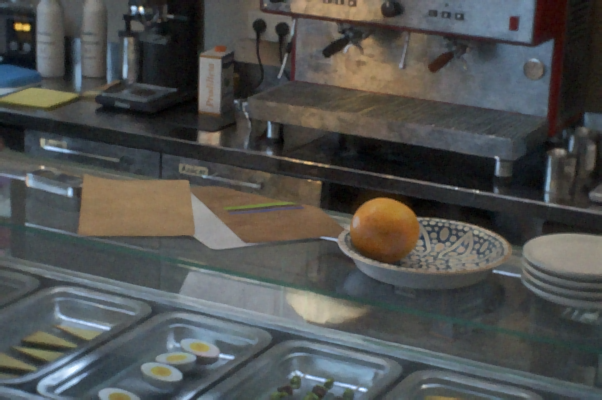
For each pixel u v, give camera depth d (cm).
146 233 185.9
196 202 199.1
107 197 196.3
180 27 430.4
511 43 359.9
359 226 175.4
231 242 184.0
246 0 447.1
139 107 418.8
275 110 385.5
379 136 373.9
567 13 373.2
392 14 368.4
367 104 400.5
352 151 389.9
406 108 382.7
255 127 409.7
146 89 433.4
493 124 370.2
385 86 397.5
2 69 454.0
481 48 382.8
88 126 406.7
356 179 373.6
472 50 375.1
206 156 391.9
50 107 420.2
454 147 365.5
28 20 469.9
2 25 473.4
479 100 386.4
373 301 167.4
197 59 436.3
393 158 384.9
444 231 185.1
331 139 400.6
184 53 432.9
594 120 406.0
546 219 353.4
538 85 378.3
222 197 201.2
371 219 174.6
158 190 199.5
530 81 379.0
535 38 356.8
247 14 448.1
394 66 394.9
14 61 477.7
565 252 172.8
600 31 401.0
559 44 373.9
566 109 385.9
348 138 402.3
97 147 409.5
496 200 358.0
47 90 438.4
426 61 390.5
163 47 432.0
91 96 434.9
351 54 399.8
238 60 453.2
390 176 369.4
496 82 383.2
